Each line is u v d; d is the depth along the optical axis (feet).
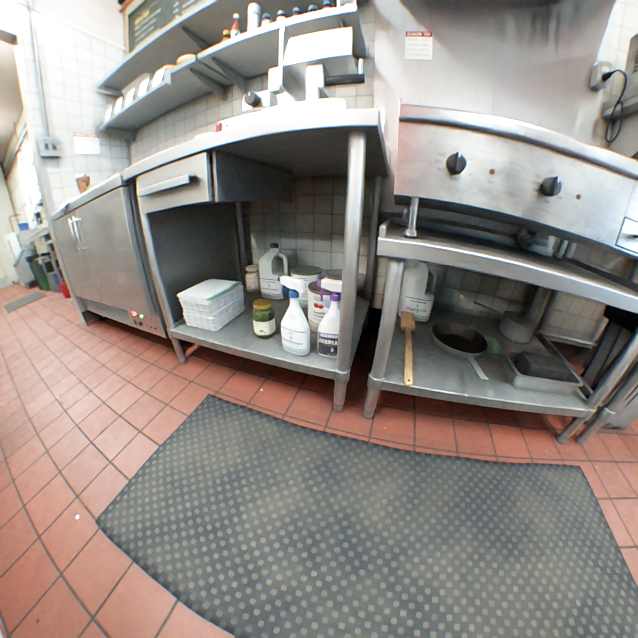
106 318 4.605
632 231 0.830
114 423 2.134
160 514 1.371
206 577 1.021
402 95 2.417
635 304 0.932
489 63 1.714
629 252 0.921
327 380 3.153
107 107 2.870
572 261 2.208
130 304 2.931
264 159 2.156
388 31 1.884
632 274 2.037
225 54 2.006
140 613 0.694
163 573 0.966
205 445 2.099
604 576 0.622
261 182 2.388
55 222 2.866
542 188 1.028
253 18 1.668
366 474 1.914
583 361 3.199
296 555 1.261
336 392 2.493
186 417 2.421
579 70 1.232
